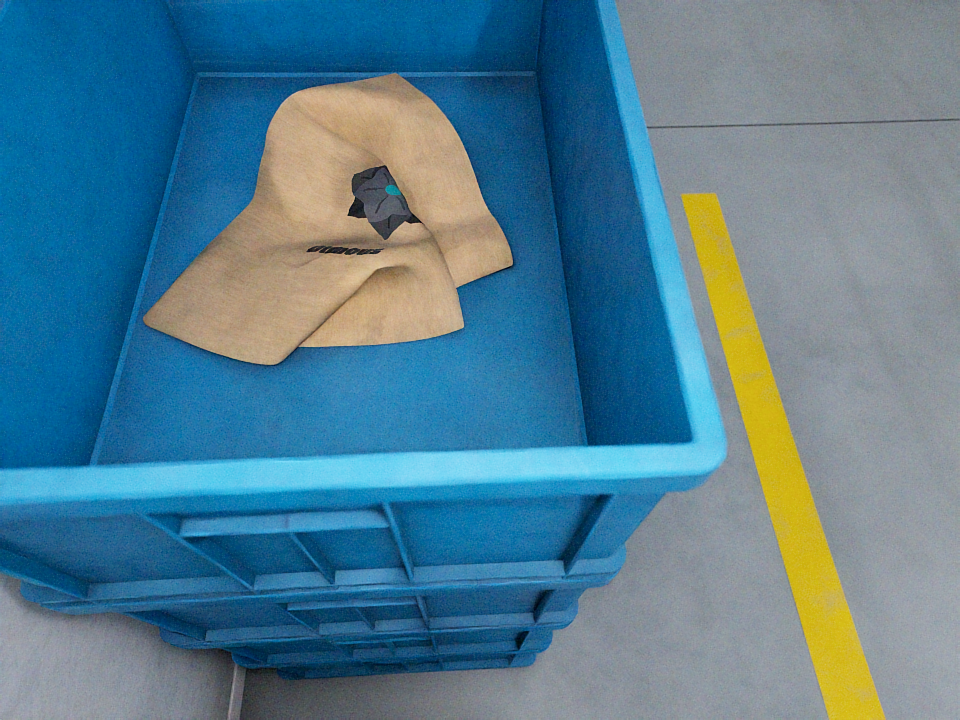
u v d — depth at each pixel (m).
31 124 0.399
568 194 0.511
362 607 0.507
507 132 0.633
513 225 0.572
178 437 0.462
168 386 0.483
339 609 0.520
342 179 0.571
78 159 0.447
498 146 0.622
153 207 0.555
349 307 0.516
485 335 0.513
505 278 0.542
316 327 0.481
